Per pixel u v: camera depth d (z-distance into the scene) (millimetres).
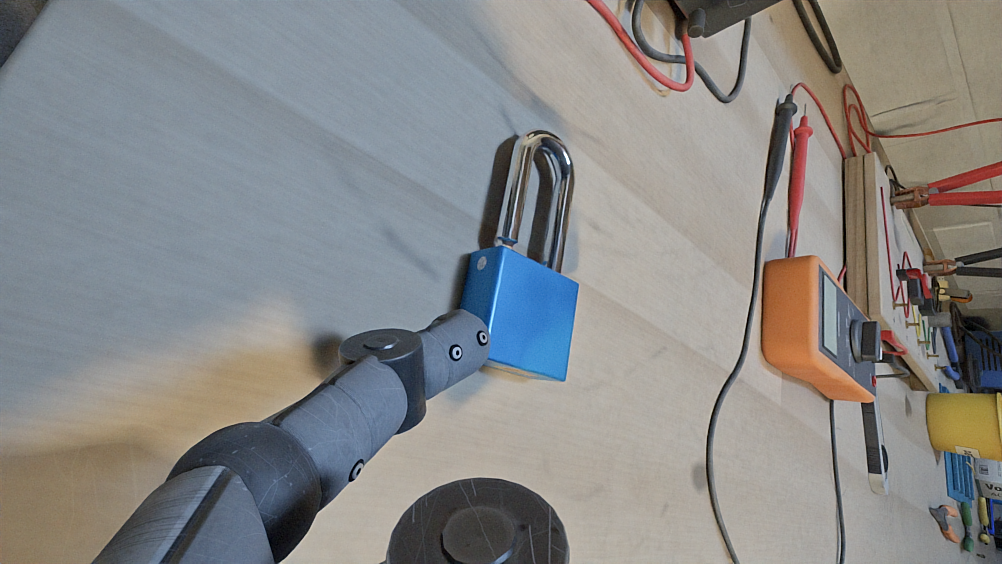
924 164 767
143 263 111
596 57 243
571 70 228
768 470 332
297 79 139
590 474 207
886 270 506
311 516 61
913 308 590
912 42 578
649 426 241
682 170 292
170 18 119
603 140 239
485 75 190
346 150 147
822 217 483
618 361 229
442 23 178
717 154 329
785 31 463
